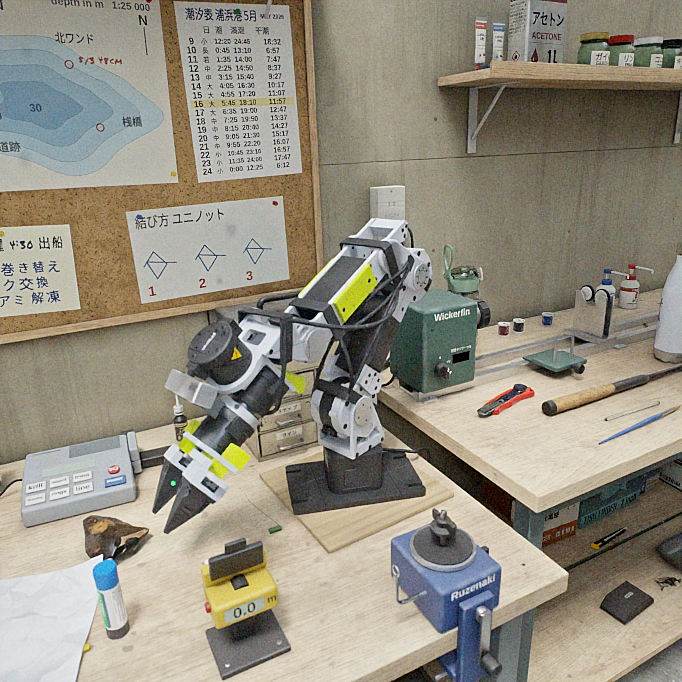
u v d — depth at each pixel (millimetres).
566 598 1368
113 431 1109
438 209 1315
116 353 1070
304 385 753
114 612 635
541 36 1171
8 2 836
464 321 1046
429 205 1301
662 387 1091
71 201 951
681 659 1416
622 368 1187
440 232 1336
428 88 1215
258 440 987
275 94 1056
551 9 1164
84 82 910
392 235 812
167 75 964
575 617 1312
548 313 1468
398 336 1092
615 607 1308
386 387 1141
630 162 1568
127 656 624
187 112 995
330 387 827
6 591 722
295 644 632
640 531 1572
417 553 665
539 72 1120
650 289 1770
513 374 1171
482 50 1142
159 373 1119
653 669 1393
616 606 1308
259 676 595
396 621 657
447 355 1050
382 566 744
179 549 790
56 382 1035
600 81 1223
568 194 1493
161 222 1027
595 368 1192
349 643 631
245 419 683
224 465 629
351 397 805
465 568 649
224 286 1115
